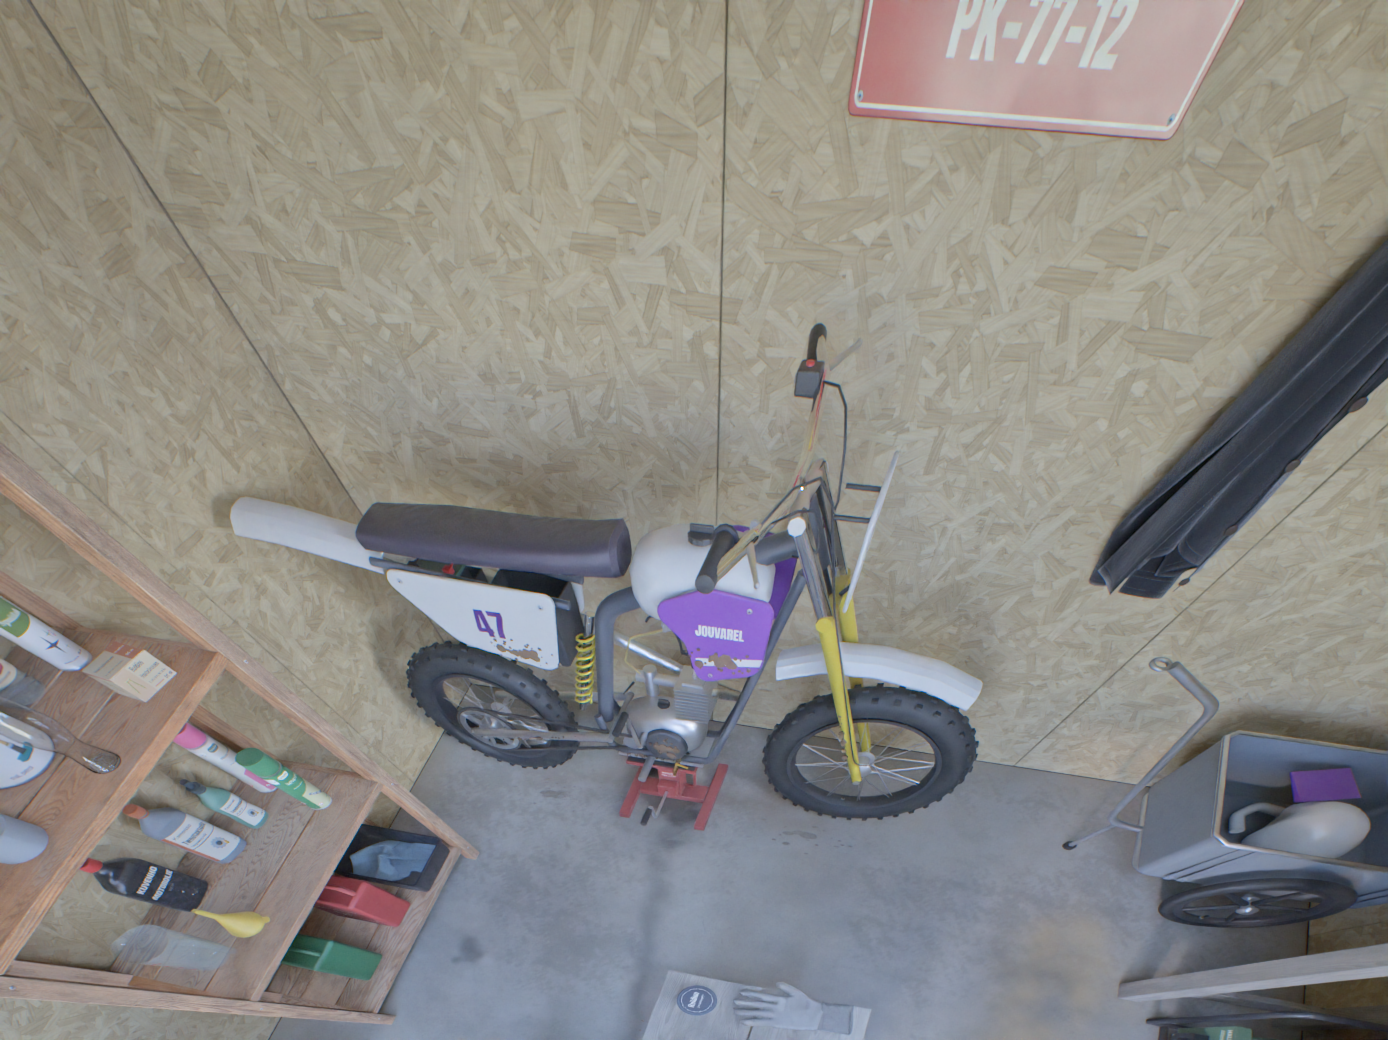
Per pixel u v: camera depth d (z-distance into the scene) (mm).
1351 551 1017
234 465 1091
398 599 1586
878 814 1675
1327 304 697
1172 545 951
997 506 1065
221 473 1075
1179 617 1213
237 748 1261
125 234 851
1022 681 1484
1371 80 579
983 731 1716
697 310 870
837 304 831
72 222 798
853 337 864
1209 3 555
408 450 1195
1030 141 657
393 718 1723
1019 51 601
